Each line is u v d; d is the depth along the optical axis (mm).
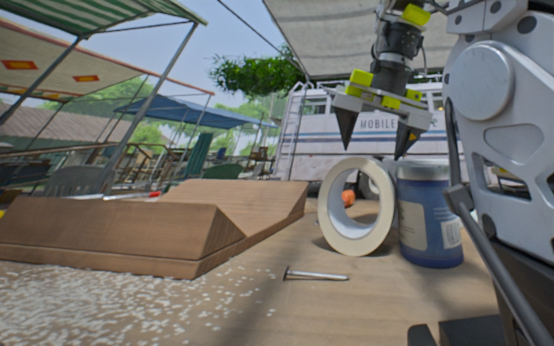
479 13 104
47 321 132
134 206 215
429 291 162
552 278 55
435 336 122
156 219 204
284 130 4880
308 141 4608
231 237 216
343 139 265
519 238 69
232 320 133
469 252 229
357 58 3527
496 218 79
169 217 203
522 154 73
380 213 233
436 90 4722
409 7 278
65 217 221
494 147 85
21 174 4273
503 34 95
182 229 196
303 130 4763
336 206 270
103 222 212
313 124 4798
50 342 117
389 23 306
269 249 237
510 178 2070
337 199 278
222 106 23084
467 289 165
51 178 1621
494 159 83
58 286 168
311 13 2902
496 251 75
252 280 177
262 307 145
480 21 102
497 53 86
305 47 3425
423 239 207
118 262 190
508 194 4949
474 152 96
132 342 117
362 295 158
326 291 162
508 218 74
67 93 5772
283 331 125
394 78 279
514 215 72
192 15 2096
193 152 6916
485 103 89
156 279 178
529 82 73
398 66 280
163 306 146
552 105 65
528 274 62
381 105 288
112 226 208
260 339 119
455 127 120
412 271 191
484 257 69
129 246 196
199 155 7023
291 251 232
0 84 4793
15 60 4379
